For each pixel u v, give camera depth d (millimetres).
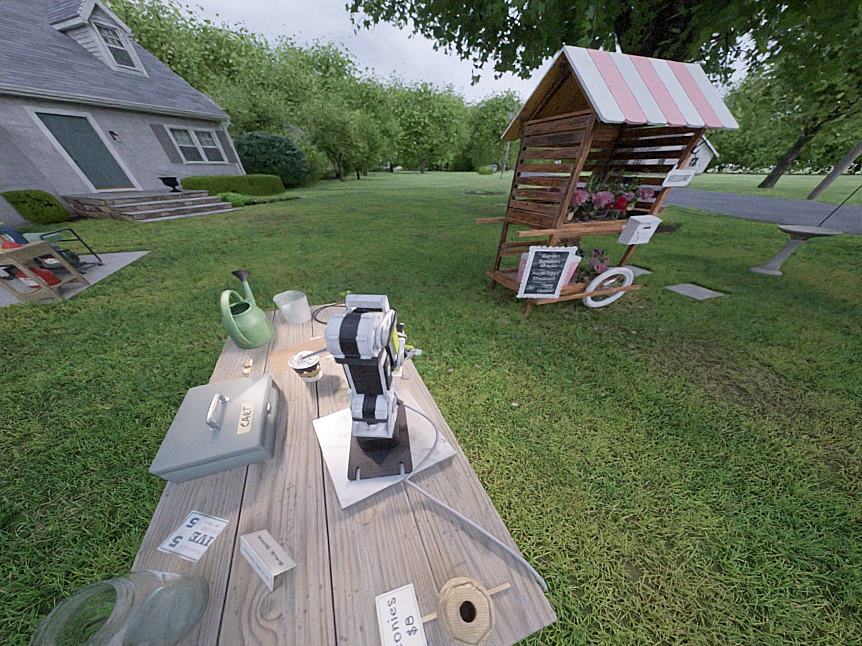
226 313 808
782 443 1324
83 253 4204
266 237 5044
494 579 415
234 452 524
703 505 1099
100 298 2751
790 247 3192
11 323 2355
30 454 1289
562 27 4423
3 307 2499
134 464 1247
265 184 10187
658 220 2006
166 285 3079
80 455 1266
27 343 2089
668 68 1608
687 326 2280
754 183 21187
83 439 1360
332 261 3824
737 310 2542
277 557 422
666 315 2494
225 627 371
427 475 554
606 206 1963
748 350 1982
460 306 2637
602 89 1402
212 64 29756
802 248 4419
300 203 9672
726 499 1114
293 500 512
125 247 4463
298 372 752
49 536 1000
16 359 1919
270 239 4976
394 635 363
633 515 1067
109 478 1191
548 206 1893
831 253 4247
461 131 40971
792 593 873
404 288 2970
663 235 5308
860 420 1467
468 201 10279
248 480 545
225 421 582
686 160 1824
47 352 1974
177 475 519
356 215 7289
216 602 392
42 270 2726
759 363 1889
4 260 2414
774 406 1552
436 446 598
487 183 20694
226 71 27918
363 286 3080
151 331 2224
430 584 410
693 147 1765
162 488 1152
